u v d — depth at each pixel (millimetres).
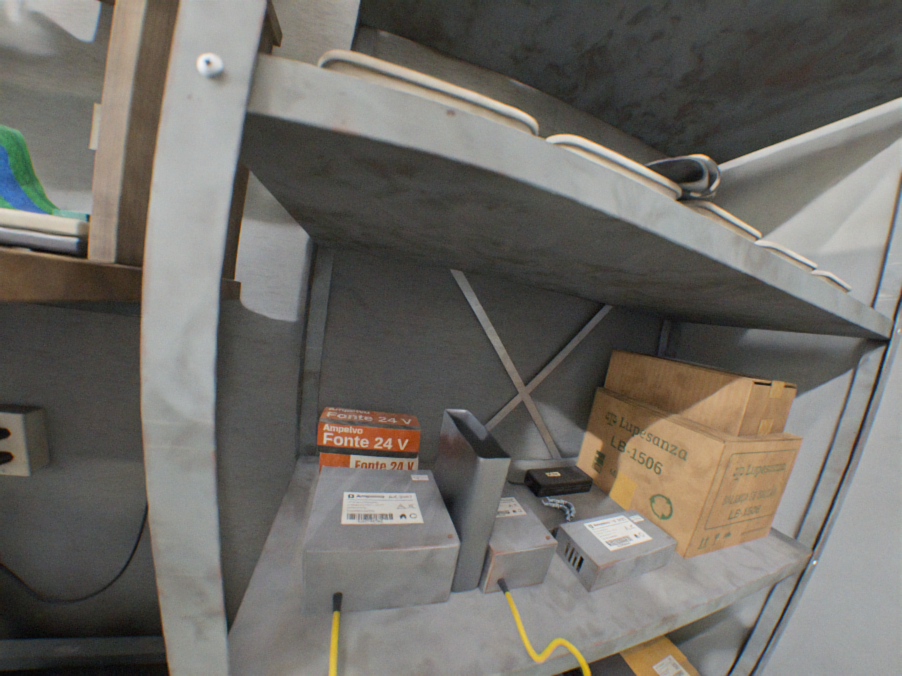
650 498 438
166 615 128
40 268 132
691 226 187
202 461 124
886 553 343
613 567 307
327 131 123
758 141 509
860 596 357
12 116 332
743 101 431
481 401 614
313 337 500
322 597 237
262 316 481
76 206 375
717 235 196
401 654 217
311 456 518
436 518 298
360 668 201
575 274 376
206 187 108
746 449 355
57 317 389
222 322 464
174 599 128
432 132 133
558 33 396
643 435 475
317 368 509
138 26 169
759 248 214
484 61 478
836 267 441
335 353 524
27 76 329
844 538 387
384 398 560
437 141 134
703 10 315
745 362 576
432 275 549
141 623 491
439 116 133
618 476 511
